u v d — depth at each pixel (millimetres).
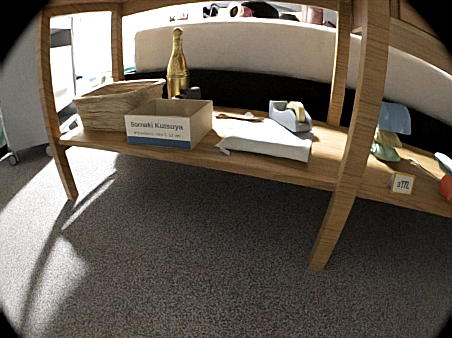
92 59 2125
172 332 397
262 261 561
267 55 745
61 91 1014
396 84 629
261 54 750
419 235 600
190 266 544
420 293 418
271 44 717
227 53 782
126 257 550
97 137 585
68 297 420
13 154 926
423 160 540
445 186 359
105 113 585
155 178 854
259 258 569
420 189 407
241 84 782
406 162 515
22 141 905
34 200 710
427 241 572
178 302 459
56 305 391
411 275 475
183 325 413
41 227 597
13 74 678
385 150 498
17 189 764
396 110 426
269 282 509
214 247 597
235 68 809
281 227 661
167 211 706
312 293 478
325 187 428
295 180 440
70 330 348
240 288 497
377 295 447
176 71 661
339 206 419
